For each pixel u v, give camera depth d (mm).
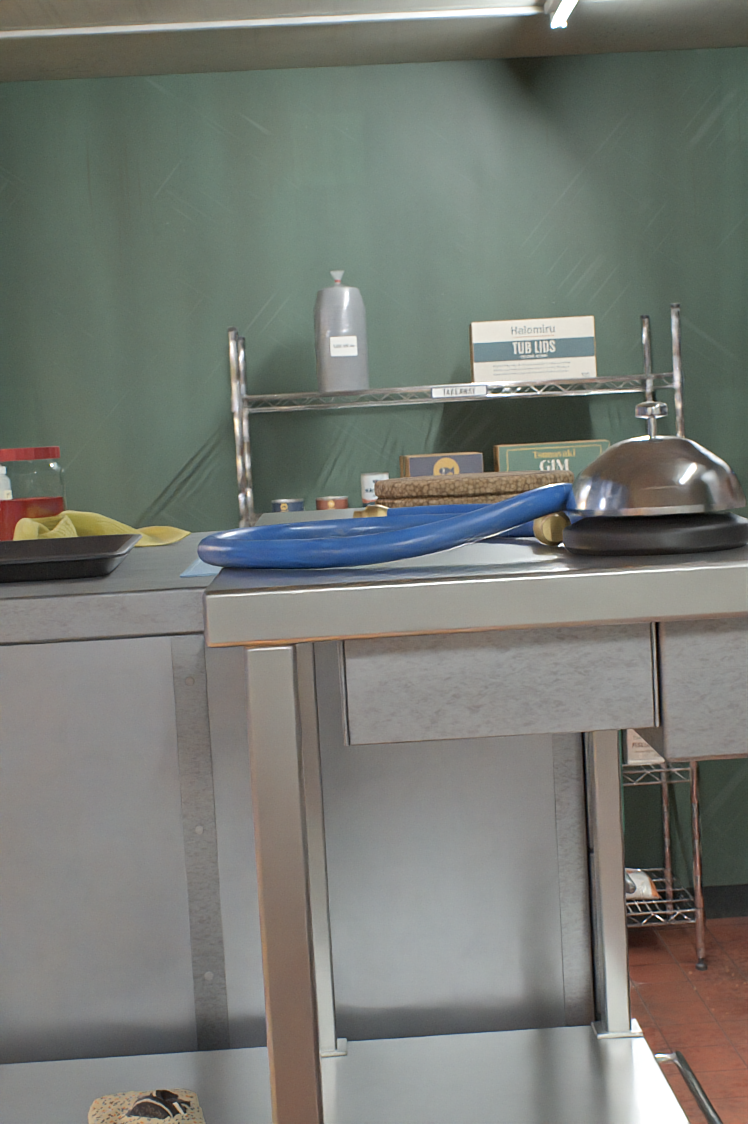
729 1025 3991
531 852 1387
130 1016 1386
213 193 4626
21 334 4638
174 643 1361
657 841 4820
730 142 4665
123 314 4644
